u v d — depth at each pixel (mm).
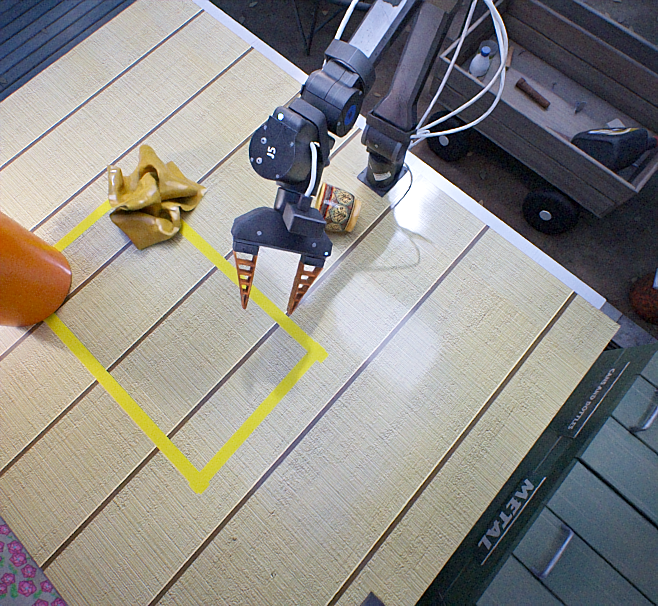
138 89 870
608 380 938
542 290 732
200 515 641
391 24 404
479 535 913
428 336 712
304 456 662
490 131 1468
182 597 611
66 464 666
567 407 1013
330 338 715
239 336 719
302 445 667
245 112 849
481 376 692
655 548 739
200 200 794
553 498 765
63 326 729
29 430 681
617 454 784
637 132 1275
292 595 609
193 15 924
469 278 740
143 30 915
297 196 445
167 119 848
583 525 752
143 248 765
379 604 594
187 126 842
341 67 401
